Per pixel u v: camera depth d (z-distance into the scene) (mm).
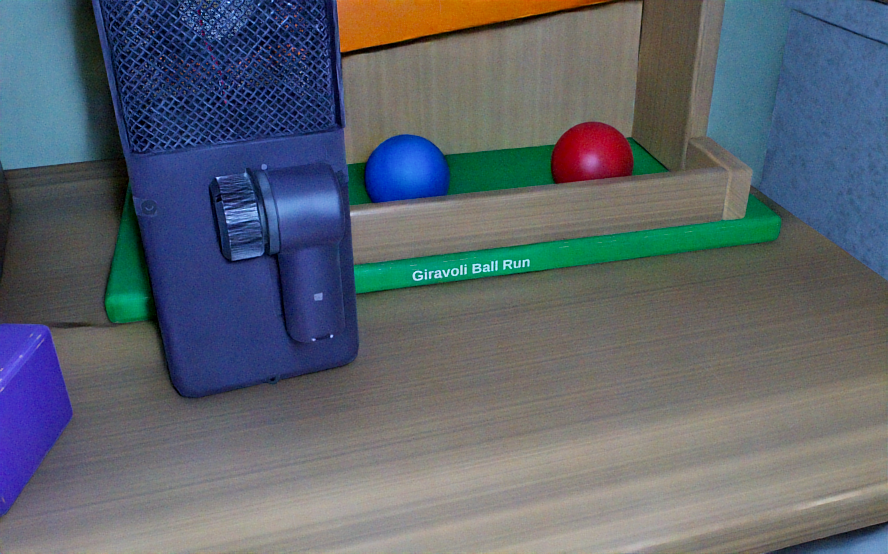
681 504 278
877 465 294
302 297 291
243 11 266
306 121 299
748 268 409
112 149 540
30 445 286
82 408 320
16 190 486
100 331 364
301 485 286
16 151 524
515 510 276
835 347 354
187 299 300
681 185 403
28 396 284
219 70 273
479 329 365
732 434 308
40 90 512
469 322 370
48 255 421
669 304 382
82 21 501
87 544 264
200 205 286
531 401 324
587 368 341
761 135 679
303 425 312
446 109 478
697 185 405
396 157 397
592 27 475
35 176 502
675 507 277
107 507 278
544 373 339
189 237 290
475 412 318
